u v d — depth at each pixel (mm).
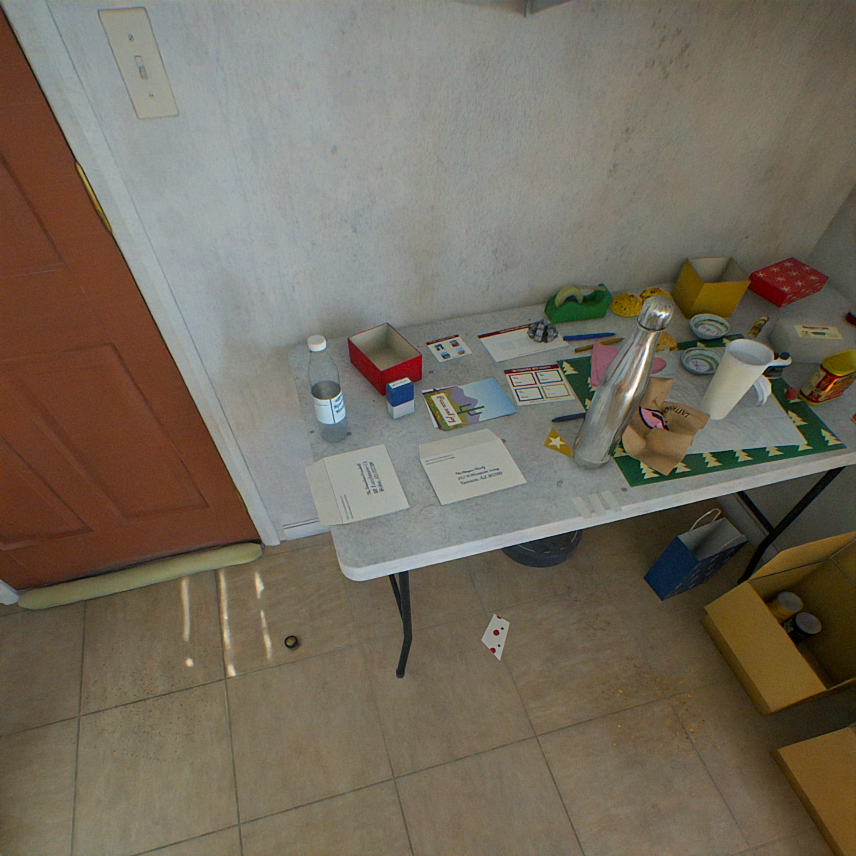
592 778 1378
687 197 1132
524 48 839
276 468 1488
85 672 1533
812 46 950
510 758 1405
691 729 1445
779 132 1067
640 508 934
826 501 1482
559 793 1358
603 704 1484
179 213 900
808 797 1225
